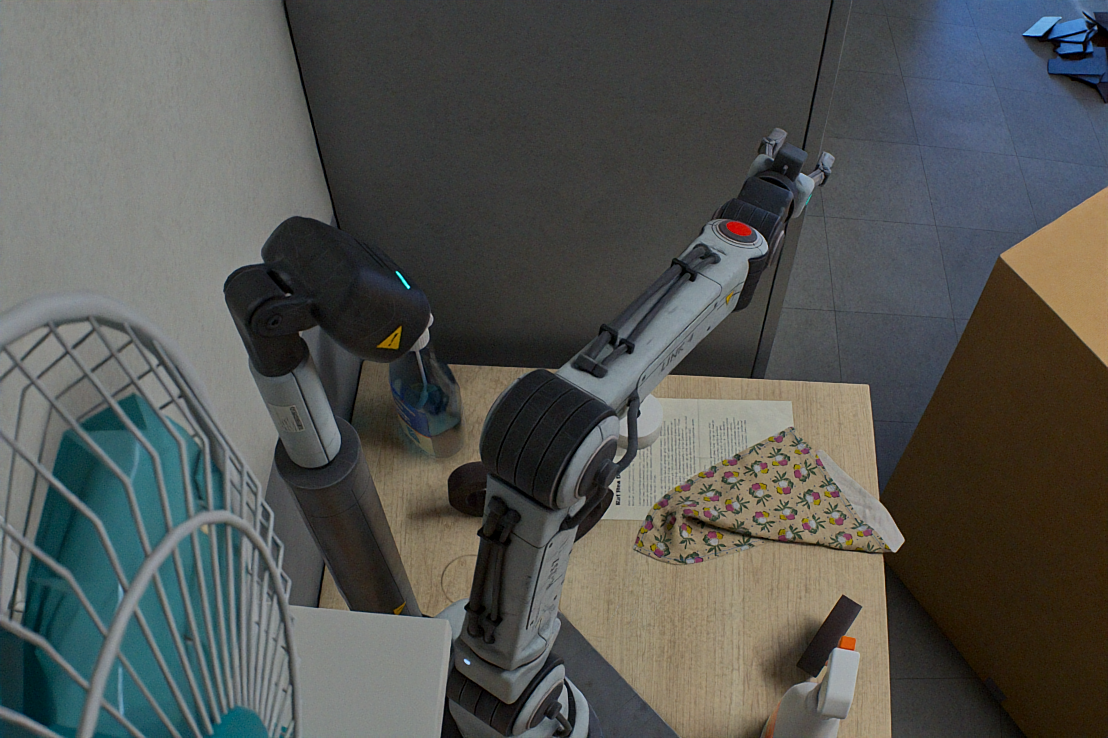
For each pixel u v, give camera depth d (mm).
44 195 547
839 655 873
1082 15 3185
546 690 803
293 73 996
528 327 1355
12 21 484
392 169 1126
